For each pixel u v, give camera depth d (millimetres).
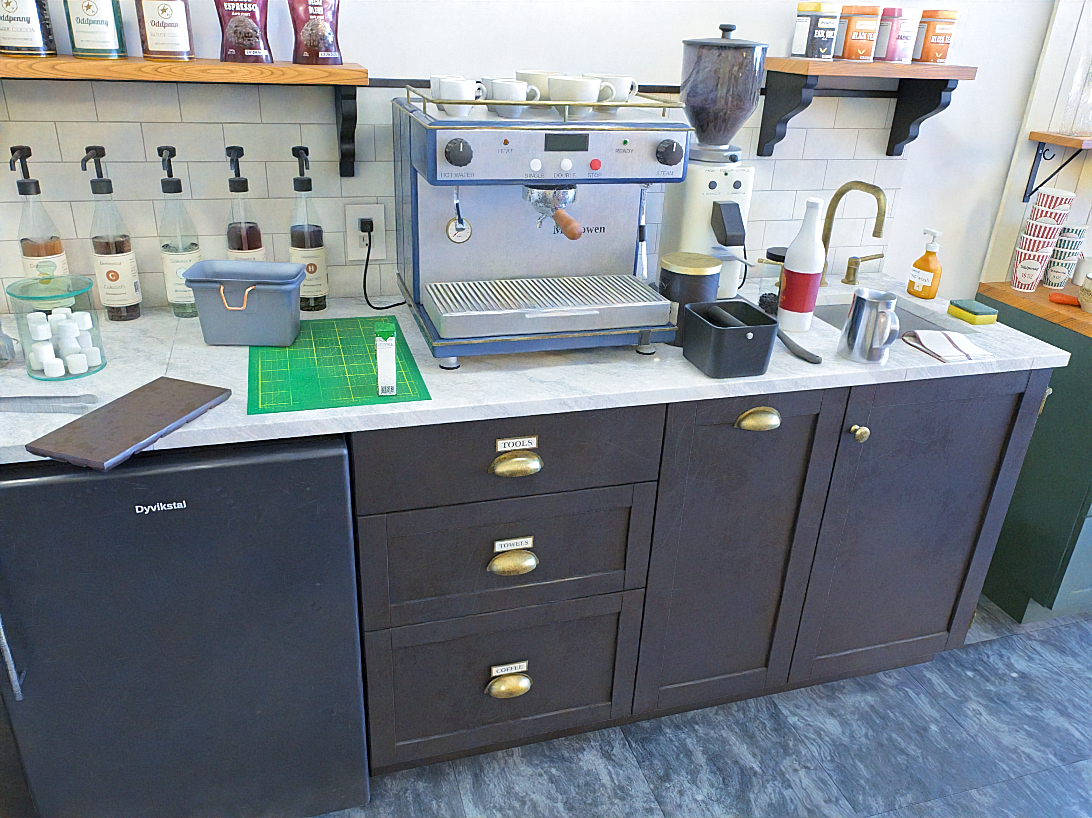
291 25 1673
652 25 1879
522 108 1449
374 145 1805
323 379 1492
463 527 1549
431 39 1759
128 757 1500
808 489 1762
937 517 1928
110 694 1435
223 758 1563
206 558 1381
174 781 1552
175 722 1498
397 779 1835
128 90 1631
